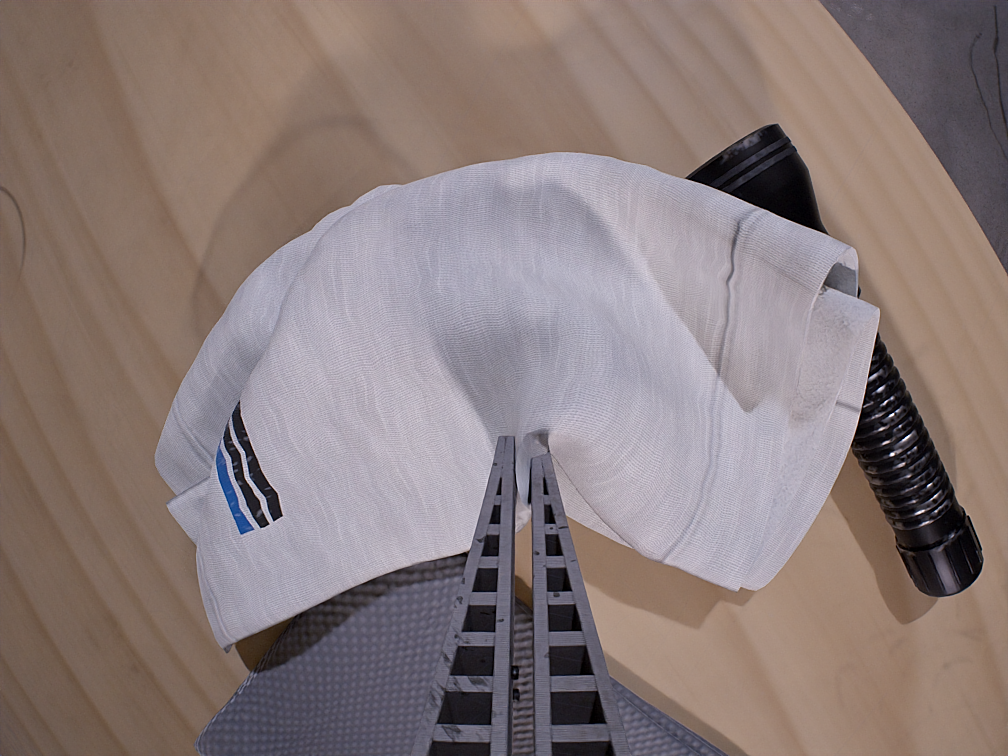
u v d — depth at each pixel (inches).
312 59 7.36
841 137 6.70
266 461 6.43
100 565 8.24
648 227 6.20
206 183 7.63
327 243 6.16
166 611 8.14
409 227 6.11
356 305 6.05
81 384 8.06
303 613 7.73
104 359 7.98
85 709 8.53
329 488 6.62
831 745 7.17
